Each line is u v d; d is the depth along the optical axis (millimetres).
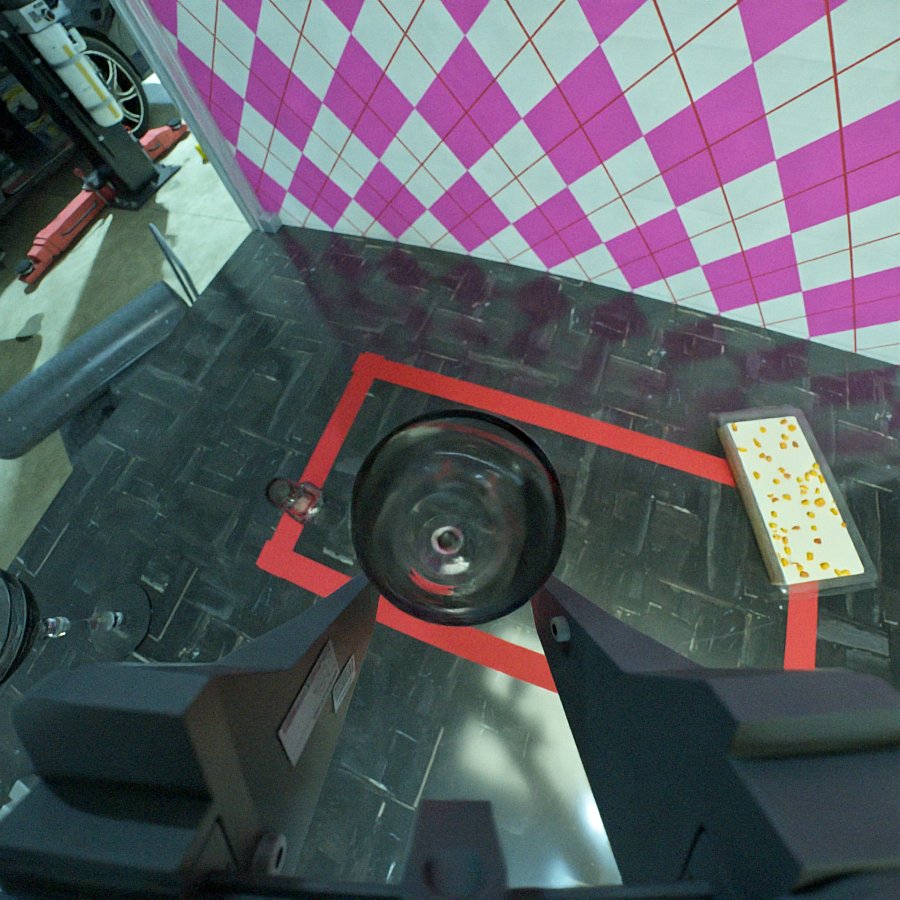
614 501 389
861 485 368
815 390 416
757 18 227
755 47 240
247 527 412
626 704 59
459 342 485
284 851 54
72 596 396
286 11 324
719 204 350
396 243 573
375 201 513
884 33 209
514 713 321
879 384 412
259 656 66
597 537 376
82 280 2050
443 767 308
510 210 453
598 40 272
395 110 383
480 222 486
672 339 461
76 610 389
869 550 342
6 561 1377
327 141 446
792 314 423
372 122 405
